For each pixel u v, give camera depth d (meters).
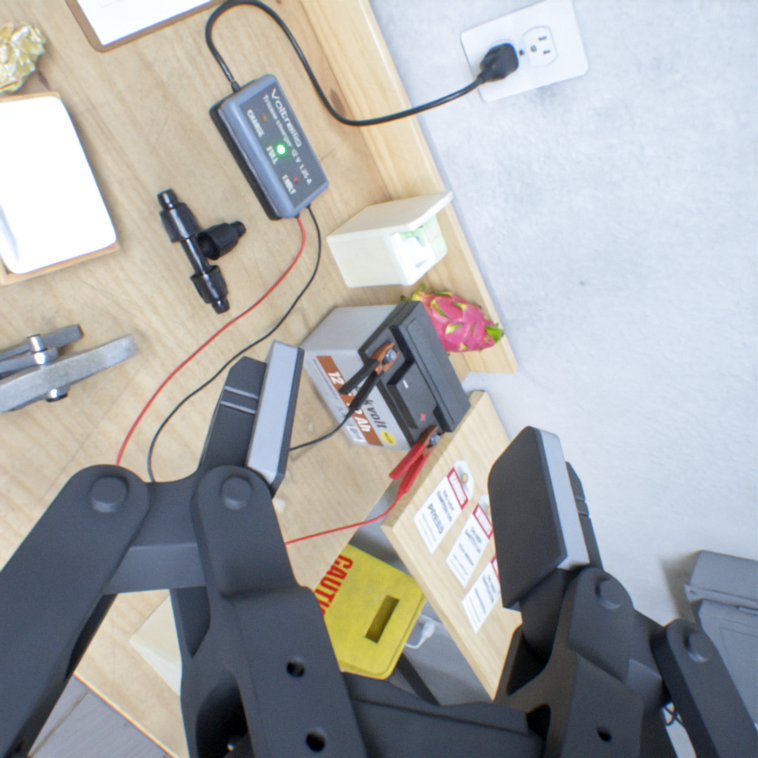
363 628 1.382
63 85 0.549
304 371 0.753
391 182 0.827
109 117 0.578
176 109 0.624
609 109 0.643
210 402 0.665
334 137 0.771
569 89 0.652
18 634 0.081
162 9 0.605
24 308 0.535
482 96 0.701
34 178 0.514
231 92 0.667
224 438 0.121
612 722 0.100
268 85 0.645
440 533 0.949
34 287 0.540
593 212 0.727
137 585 0.108
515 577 0.142
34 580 0.086
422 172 0.790
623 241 0.730
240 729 0.106
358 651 1.355
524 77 0.663
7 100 0.486
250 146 0.639
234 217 0.676
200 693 0.101
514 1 0.625
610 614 0.122
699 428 0.849
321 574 0.785
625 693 0.105
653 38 0.582
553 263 0.801
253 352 0.700
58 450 0.559
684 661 0.122
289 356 0.137
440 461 0.944
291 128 0.668
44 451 0.551
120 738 1.571
